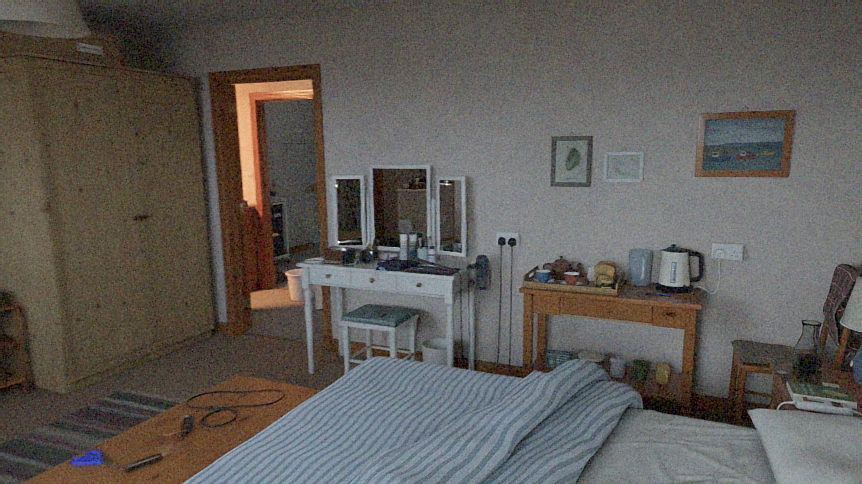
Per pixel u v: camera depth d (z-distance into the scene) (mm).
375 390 2100
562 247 3403
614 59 3123
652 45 3036
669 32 2994
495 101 3431
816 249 2881
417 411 1929
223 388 2410
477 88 3464
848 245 2825
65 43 3453
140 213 3899
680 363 3233
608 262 3128
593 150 3242
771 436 1636
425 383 2160
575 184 3295
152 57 4508
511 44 3338
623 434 1841
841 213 2816
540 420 1665
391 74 3685
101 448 1946
